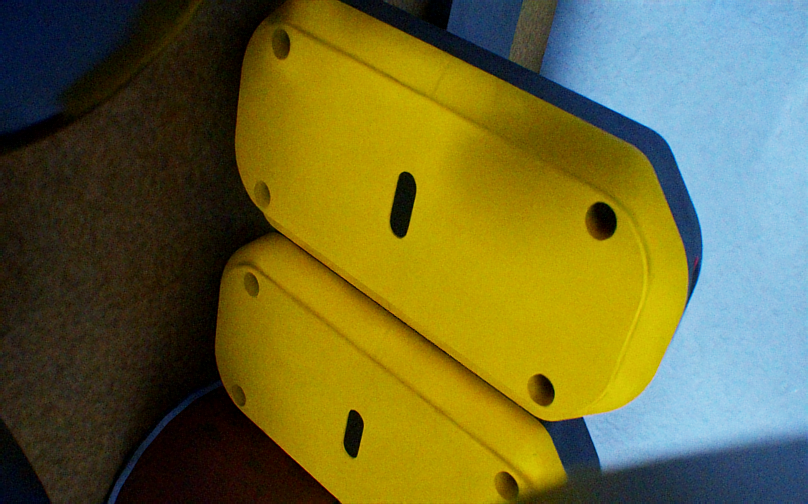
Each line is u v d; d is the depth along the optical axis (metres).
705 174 0.393
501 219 0.149
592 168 0.138
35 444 0.183
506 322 0.155
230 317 0.216
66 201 0.163
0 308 0.158
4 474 0.112
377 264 0.174
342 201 0.176
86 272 0.176
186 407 0.231
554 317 0.147
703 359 0.425
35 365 0.173
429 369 0.179
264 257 0.205
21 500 0.121
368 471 0.195
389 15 0.177
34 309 0.166
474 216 0.153
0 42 0.074
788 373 0.396
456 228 0.157
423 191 0.160
